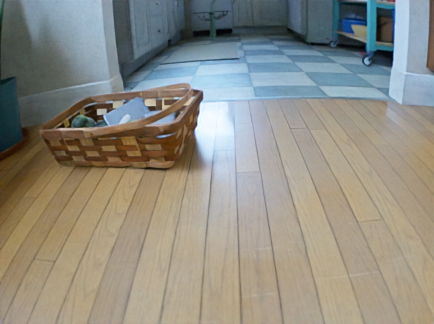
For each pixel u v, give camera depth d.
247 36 3.492
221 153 0.848
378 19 1.802
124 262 0.508
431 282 0.426
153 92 0.967
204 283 0.470
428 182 0.684
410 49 1.090
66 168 0.816
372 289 0.436
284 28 3.805
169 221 0.606
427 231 0.535
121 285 0.462
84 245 0.542
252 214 0.618
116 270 0.491
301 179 0.721
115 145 0.737
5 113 0.872
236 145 0.887
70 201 0.671
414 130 0.964
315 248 0.527
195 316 0.415
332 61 2.016
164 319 0.409
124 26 1.634
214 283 0.470
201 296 0.448
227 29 3.728
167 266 0.502
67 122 0.889
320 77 1.583
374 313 0.396
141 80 1.701
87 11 0.983
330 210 0.616
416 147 0.851
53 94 1.137
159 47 2.700
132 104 0.919
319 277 0.469
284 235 0.561
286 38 3.254
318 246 0.531
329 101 1.220
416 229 0.544
